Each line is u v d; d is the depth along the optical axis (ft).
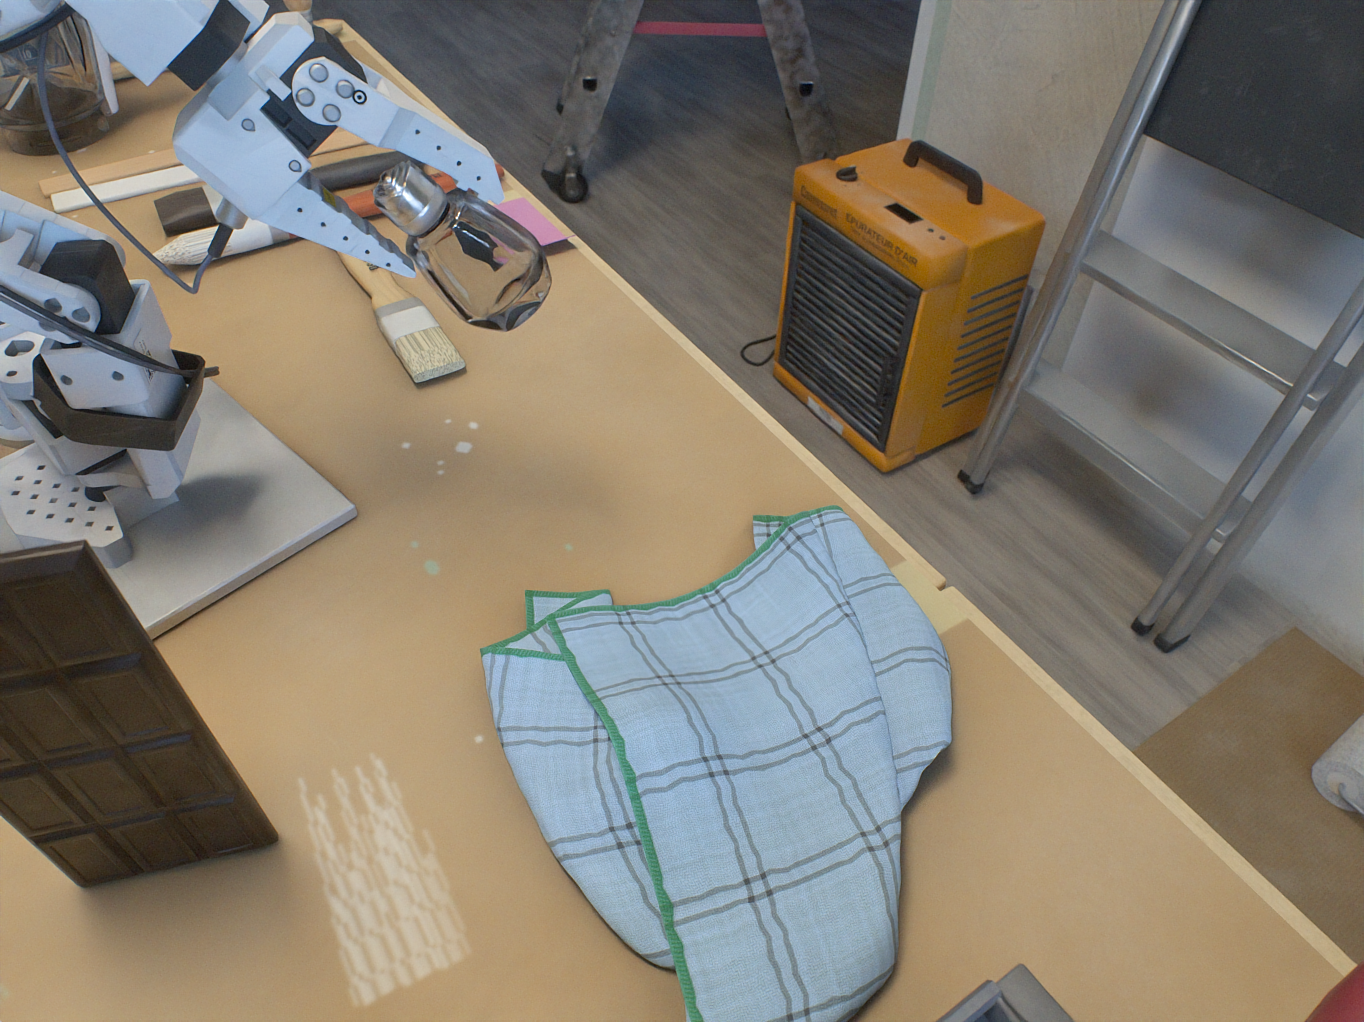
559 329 1.995
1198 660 4.669
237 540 1.523
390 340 1.903
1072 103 4.878
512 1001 1.080
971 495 5.448
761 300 6.792
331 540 1.567
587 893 1.131
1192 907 1.170
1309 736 4.361
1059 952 1.130
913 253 4.590
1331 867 3.920
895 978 1.106
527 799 1.208
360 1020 1.062
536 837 1.218
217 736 1.308
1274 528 4.804
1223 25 3.745
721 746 1.225
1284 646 4.722
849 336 5.283
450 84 9.350
